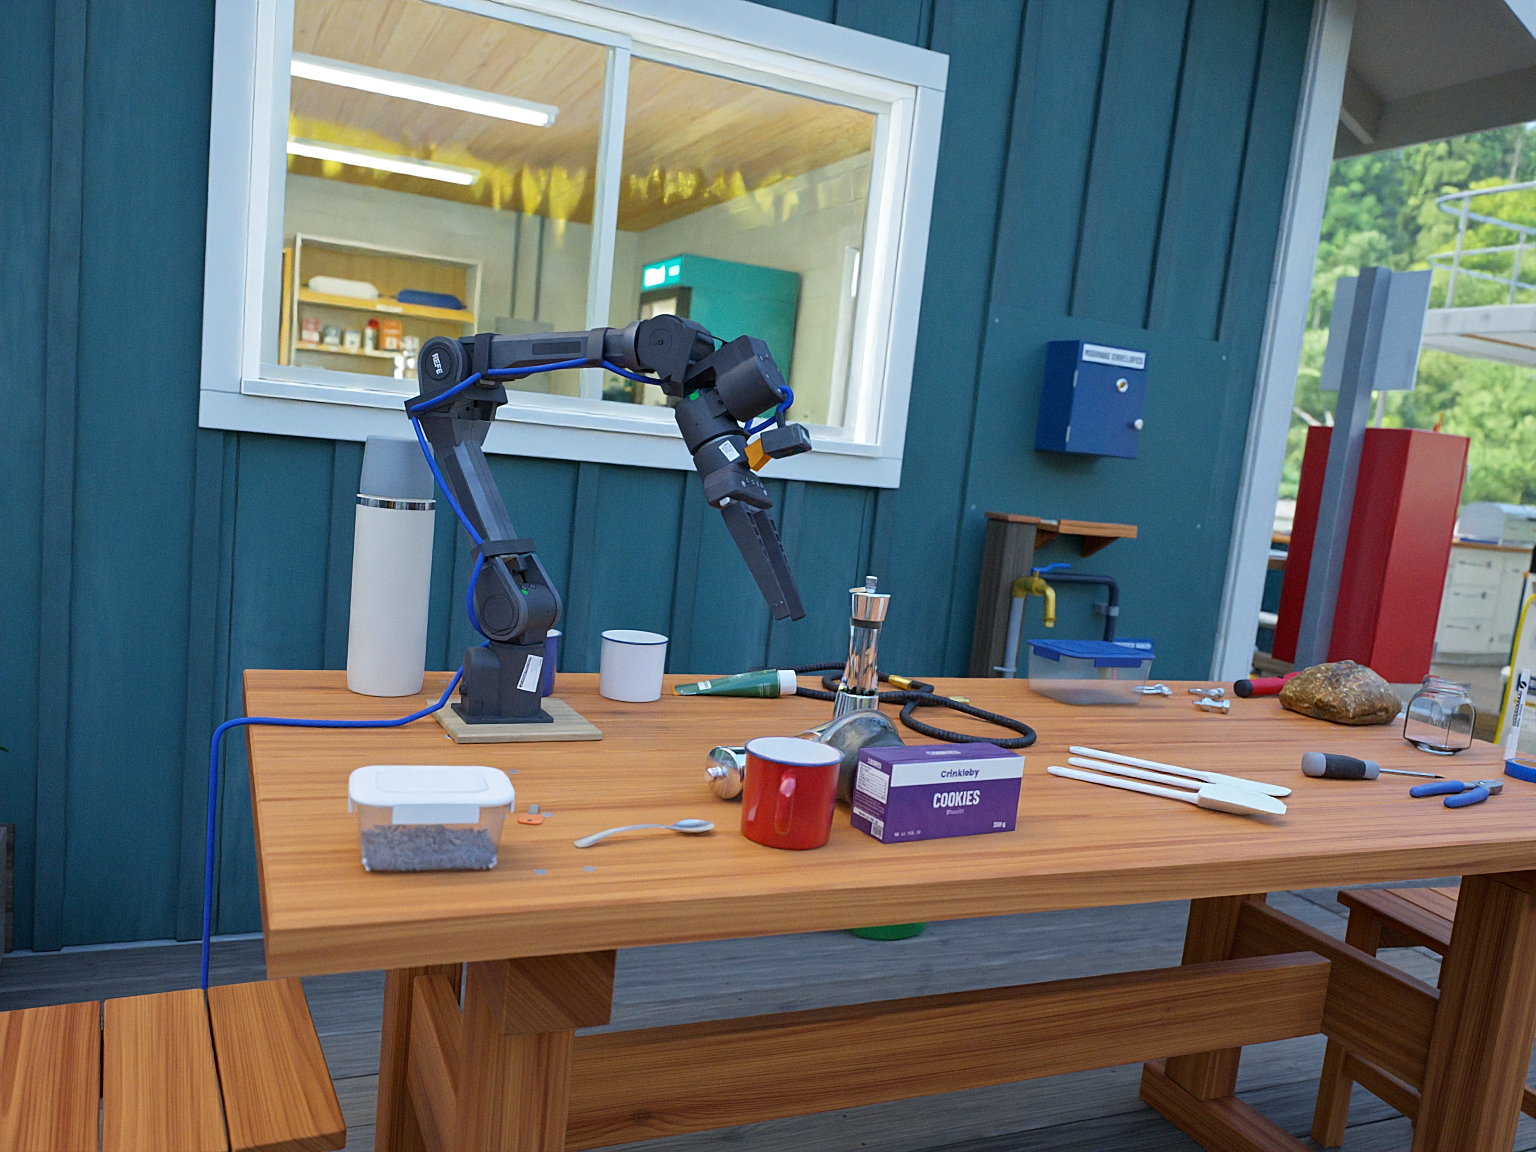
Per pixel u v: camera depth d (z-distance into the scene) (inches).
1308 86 126.29
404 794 35.44
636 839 40.72
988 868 41.42
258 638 93.91
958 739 59.00
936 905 40.09
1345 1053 80.72
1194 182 123.27
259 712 51.91
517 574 54.93
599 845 39.78
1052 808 49.57
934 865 41.17
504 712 52.97
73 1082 44.40
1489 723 234.39
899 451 112.92
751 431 49.80
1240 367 129.82
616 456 101.86
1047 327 117.99
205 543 90.57
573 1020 37.50
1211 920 80.39
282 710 52.61
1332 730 72.47
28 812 89.40
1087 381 114.68
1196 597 132.70
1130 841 46.17
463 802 35.42
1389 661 130.32
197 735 92.58
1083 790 52.89
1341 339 134.10
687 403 48.23
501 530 53.20
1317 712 75.41
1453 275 261.95
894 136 109.01
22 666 87.67
